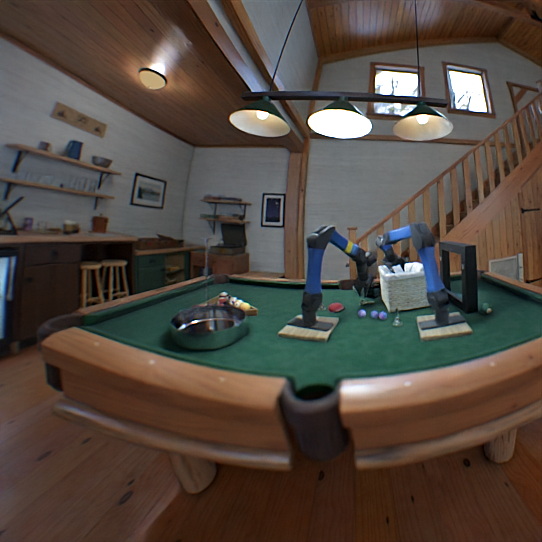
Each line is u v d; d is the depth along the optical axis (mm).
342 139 3654
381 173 3672
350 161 3595
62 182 699
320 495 328
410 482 432
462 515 281
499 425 373
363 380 408
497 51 5197
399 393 367
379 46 4259
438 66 4556
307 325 709
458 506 317
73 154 770
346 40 3761
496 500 320
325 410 300
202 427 214
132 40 793
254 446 238
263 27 1610
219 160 3007
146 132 1813
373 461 280
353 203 3437
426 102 1240
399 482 431
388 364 538
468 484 408
